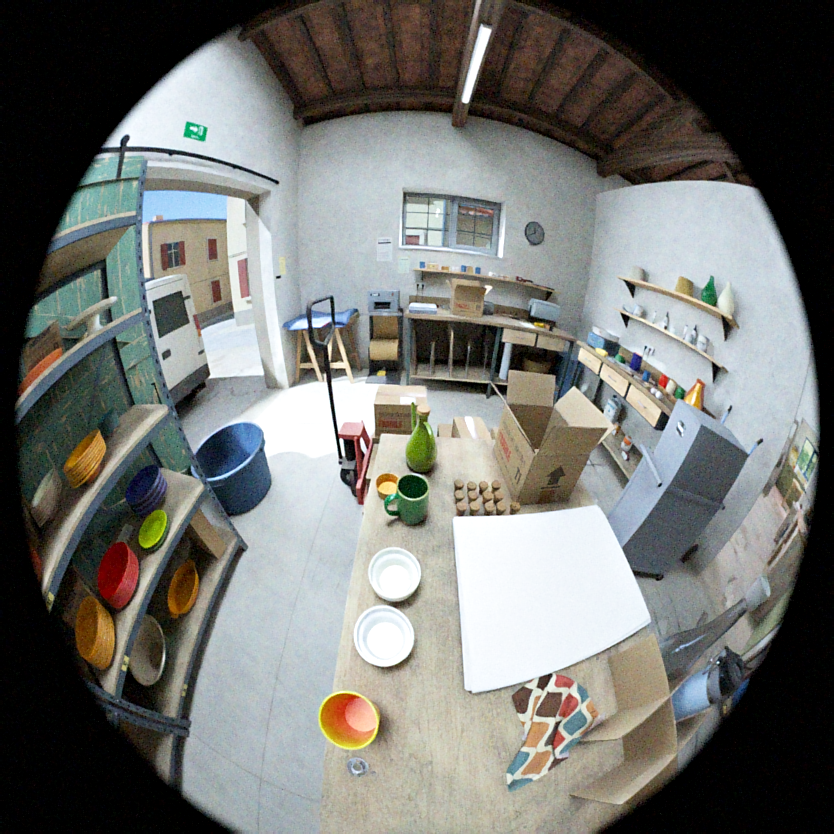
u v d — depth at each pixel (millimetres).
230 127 666
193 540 976
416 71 967
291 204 2128
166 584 722
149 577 443
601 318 2485
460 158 1974
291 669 740
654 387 1426
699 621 540
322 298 1128
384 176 2143
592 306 2647
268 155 1334
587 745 134
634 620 294
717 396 854
